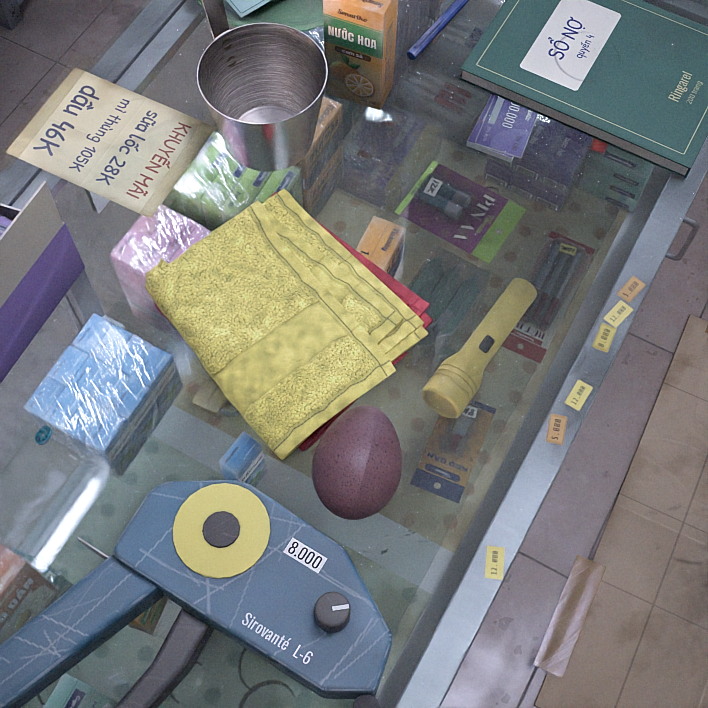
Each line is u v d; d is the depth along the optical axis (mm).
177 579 626
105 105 836
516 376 1266
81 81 847
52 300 745
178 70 2032
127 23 2086
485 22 1468
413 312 731
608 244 1351
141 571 629
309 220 764
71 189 1906
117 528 1179
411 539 1176
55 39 2067
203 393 1238
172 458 1217
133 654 1117
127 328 1779
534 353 1279
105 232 1865
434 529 1181
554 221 1367
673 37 854
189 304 705
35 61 2041
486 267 1335
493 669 1530
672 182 816
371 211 1372
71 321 1784
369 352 703
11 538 1614
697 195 1908
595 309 1309
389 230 1009
